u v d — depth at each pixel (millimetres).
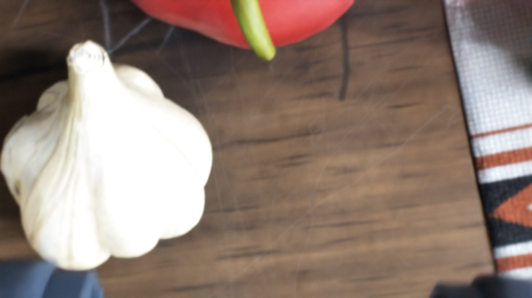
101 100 290
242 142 342
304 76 337
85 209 304
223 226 344
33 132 312
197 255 346
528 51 321
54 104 315
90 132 295
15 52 357
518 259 324
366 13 332
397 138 331
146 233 308
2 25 358
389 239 333
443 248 329
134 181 301
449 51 327
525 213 323
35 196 307
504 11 322
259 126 340
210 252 345
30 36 356
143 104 306
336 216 336
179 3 281
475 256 327
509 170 323
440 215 329
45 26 355
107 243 310
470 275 328
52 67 355
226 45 342
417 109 330
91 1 351
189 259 347
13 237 360
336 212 336
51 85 355
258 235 342
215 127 343
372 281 334
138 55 348
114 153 298
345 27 333
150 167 304
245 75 341
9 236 360
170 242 348
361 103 333
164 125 311
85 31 352
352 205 335
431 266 330
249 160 341
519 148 323
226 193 343
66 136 299
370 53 332
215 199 344
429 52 328
